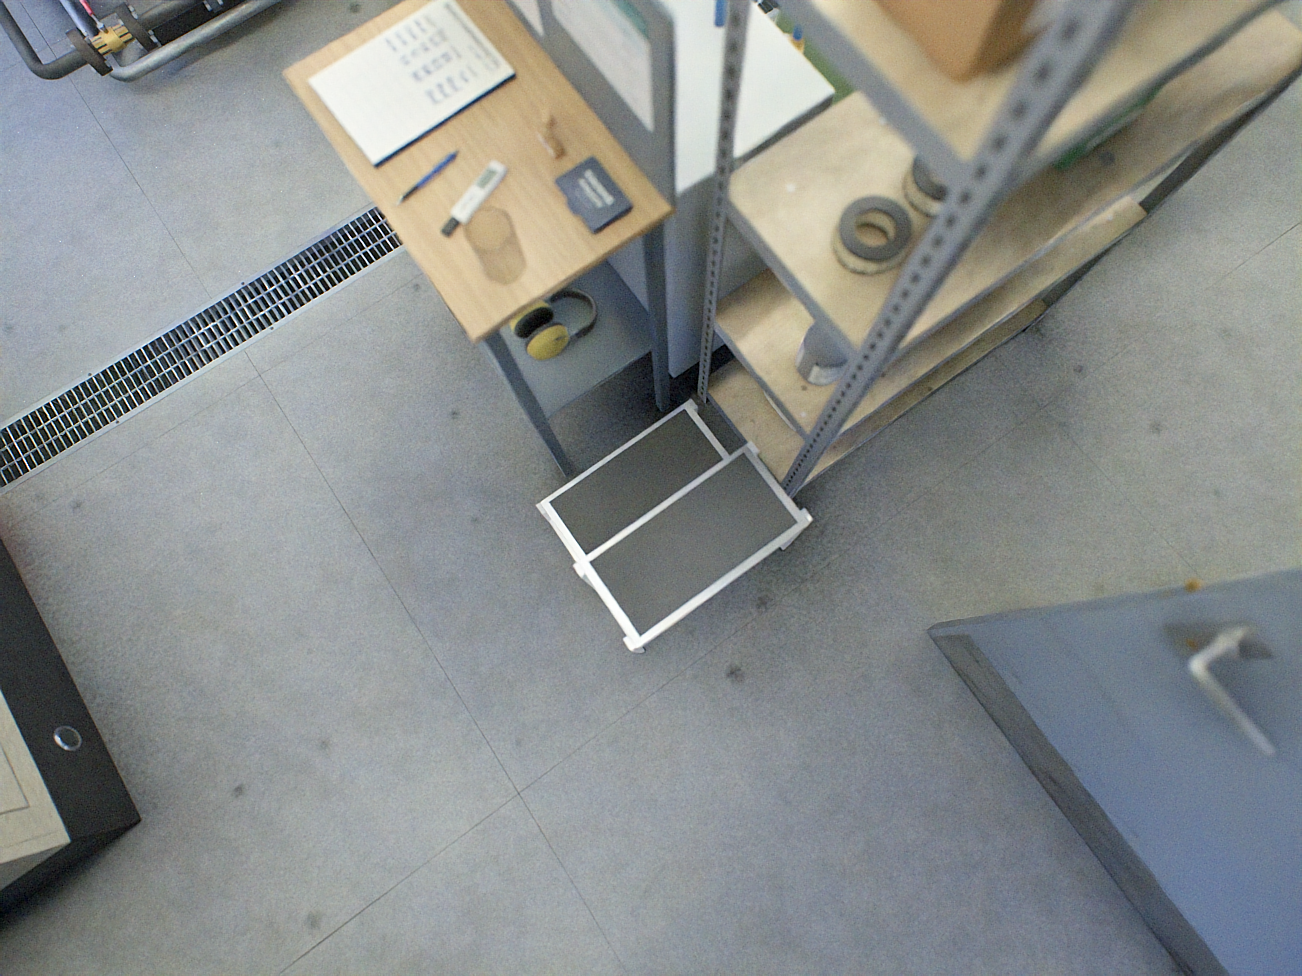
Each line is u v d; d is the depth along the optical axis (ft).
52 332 7.264
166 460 6.915
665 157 3.501
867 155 3.882
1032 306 6.636
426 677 6.363
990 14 2.102
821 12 2.434
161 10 6.845
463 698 6.311
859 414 4.999
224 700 6.378
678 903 5.882
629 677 6.304
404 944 5.883
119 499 6.839
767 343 5.146
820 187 3.847
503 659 6.376
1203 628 3.093
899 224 3.635
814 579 6.449
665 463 6.032
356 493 6.777
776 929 5.817
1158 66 2.328
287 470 6.852
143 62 7.672
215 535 6.728
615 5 3.021
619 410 6.883
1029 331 6.924
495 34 4.135
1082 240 5.247
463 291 3.768
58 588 6.661
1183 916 5.021
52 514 6.826
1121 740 4.329
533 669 6.348
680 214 4.348
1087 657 4.109
